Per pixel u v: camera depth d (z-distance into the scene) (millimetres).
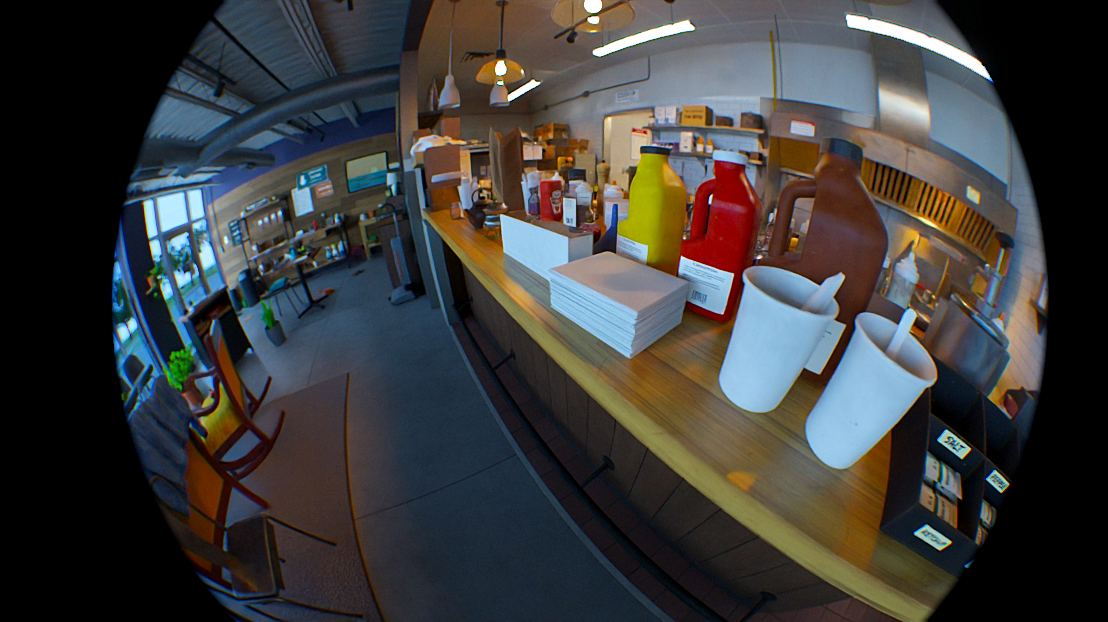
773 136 1542
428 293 2407
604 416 852
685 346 332
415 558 645
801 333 170
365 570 493
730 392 244
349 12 589
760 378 208
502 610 525
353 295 2804
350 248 4010
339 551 508
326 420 1155
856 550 66
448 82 1442
